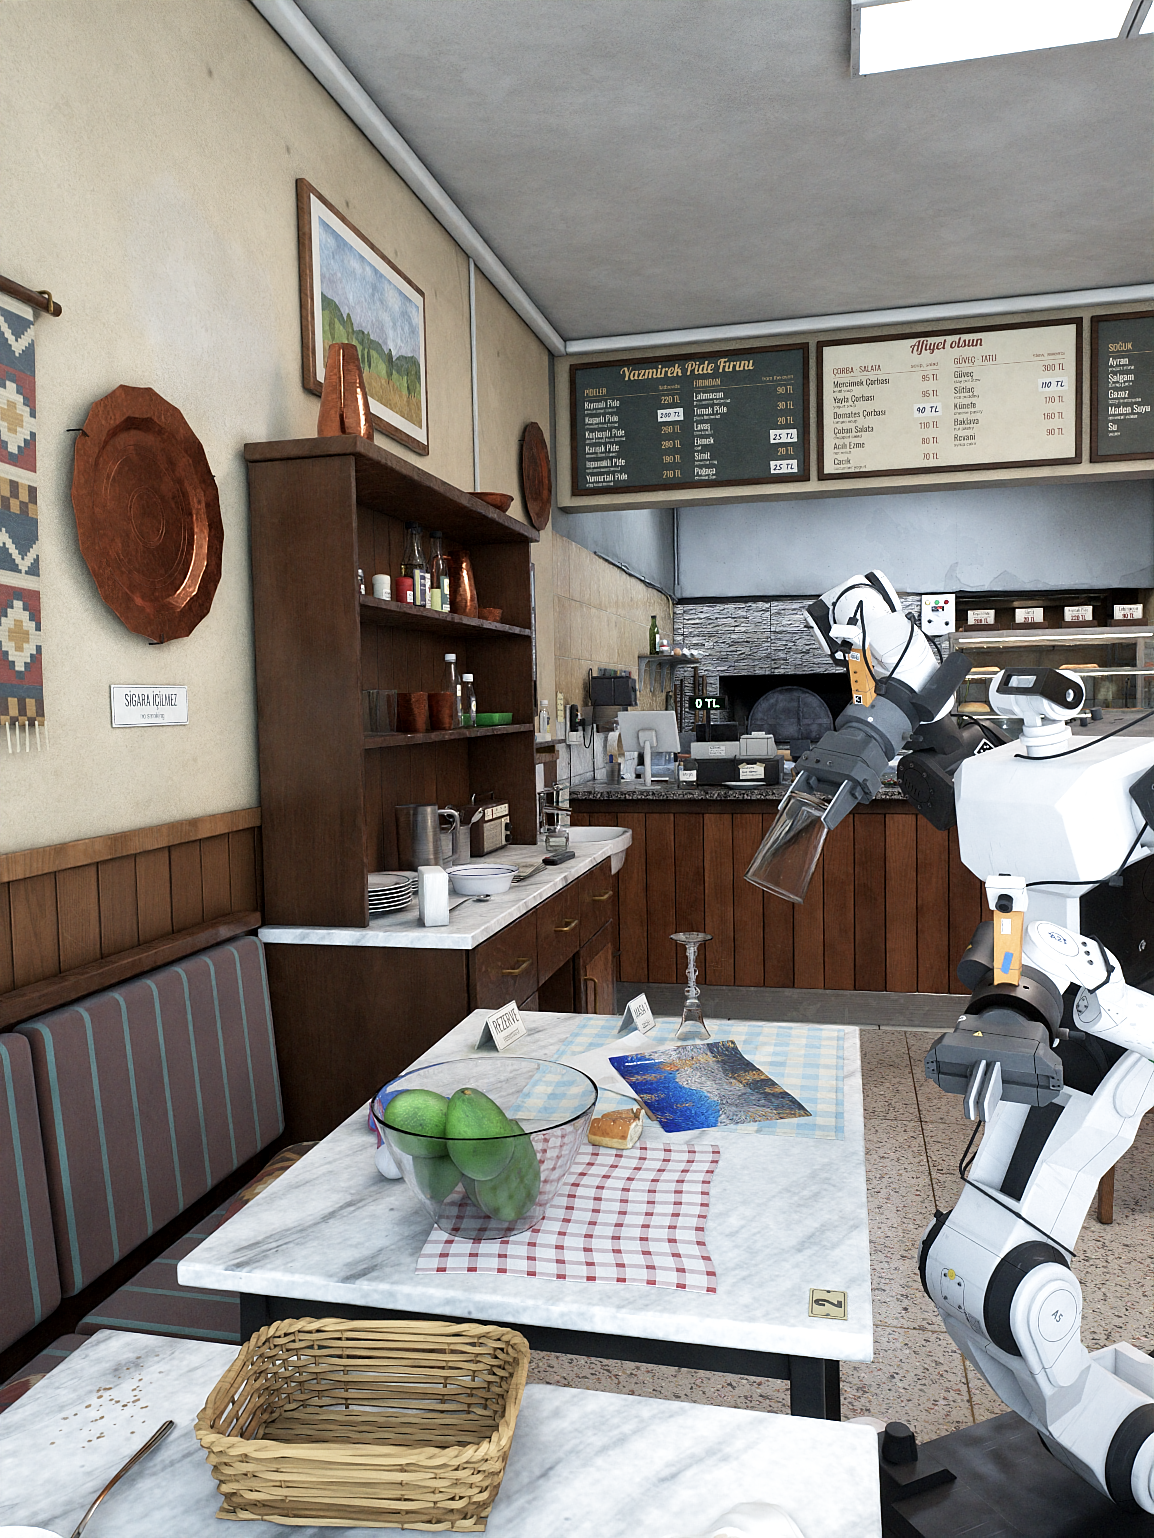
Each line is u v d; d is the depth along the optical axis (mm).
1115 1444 1508
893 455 4435
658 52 2606
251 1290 1149
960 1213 1501
